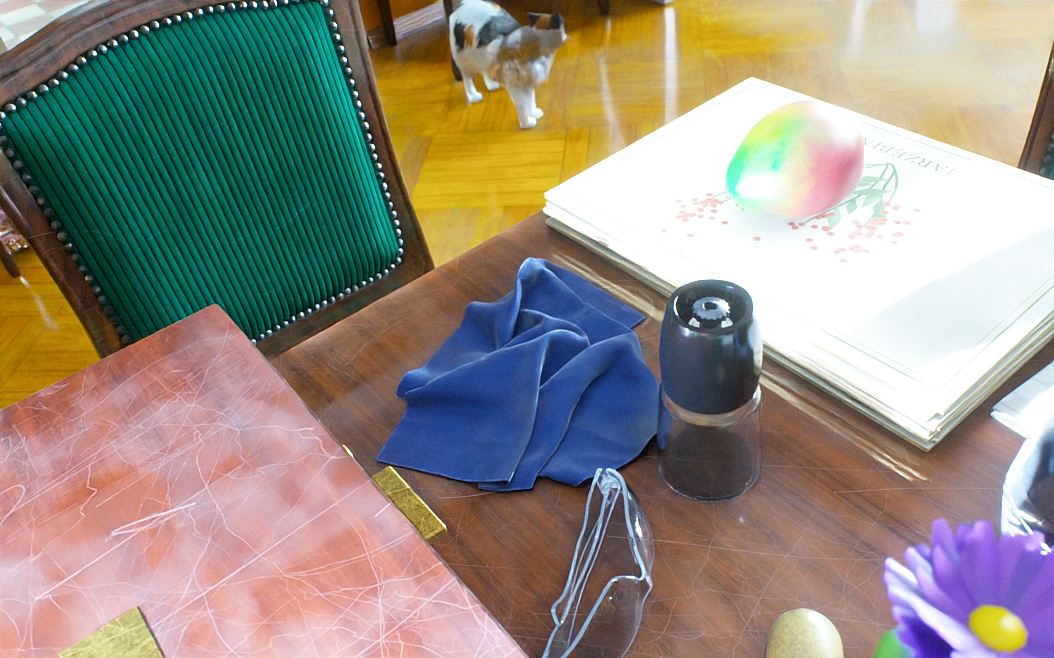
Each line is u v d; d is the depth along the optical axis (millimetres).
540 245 841
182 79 941
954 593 240
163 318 1000
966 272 690
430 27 3230
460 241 2213
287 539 490
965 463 602
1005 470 594
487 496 627
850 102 2497
